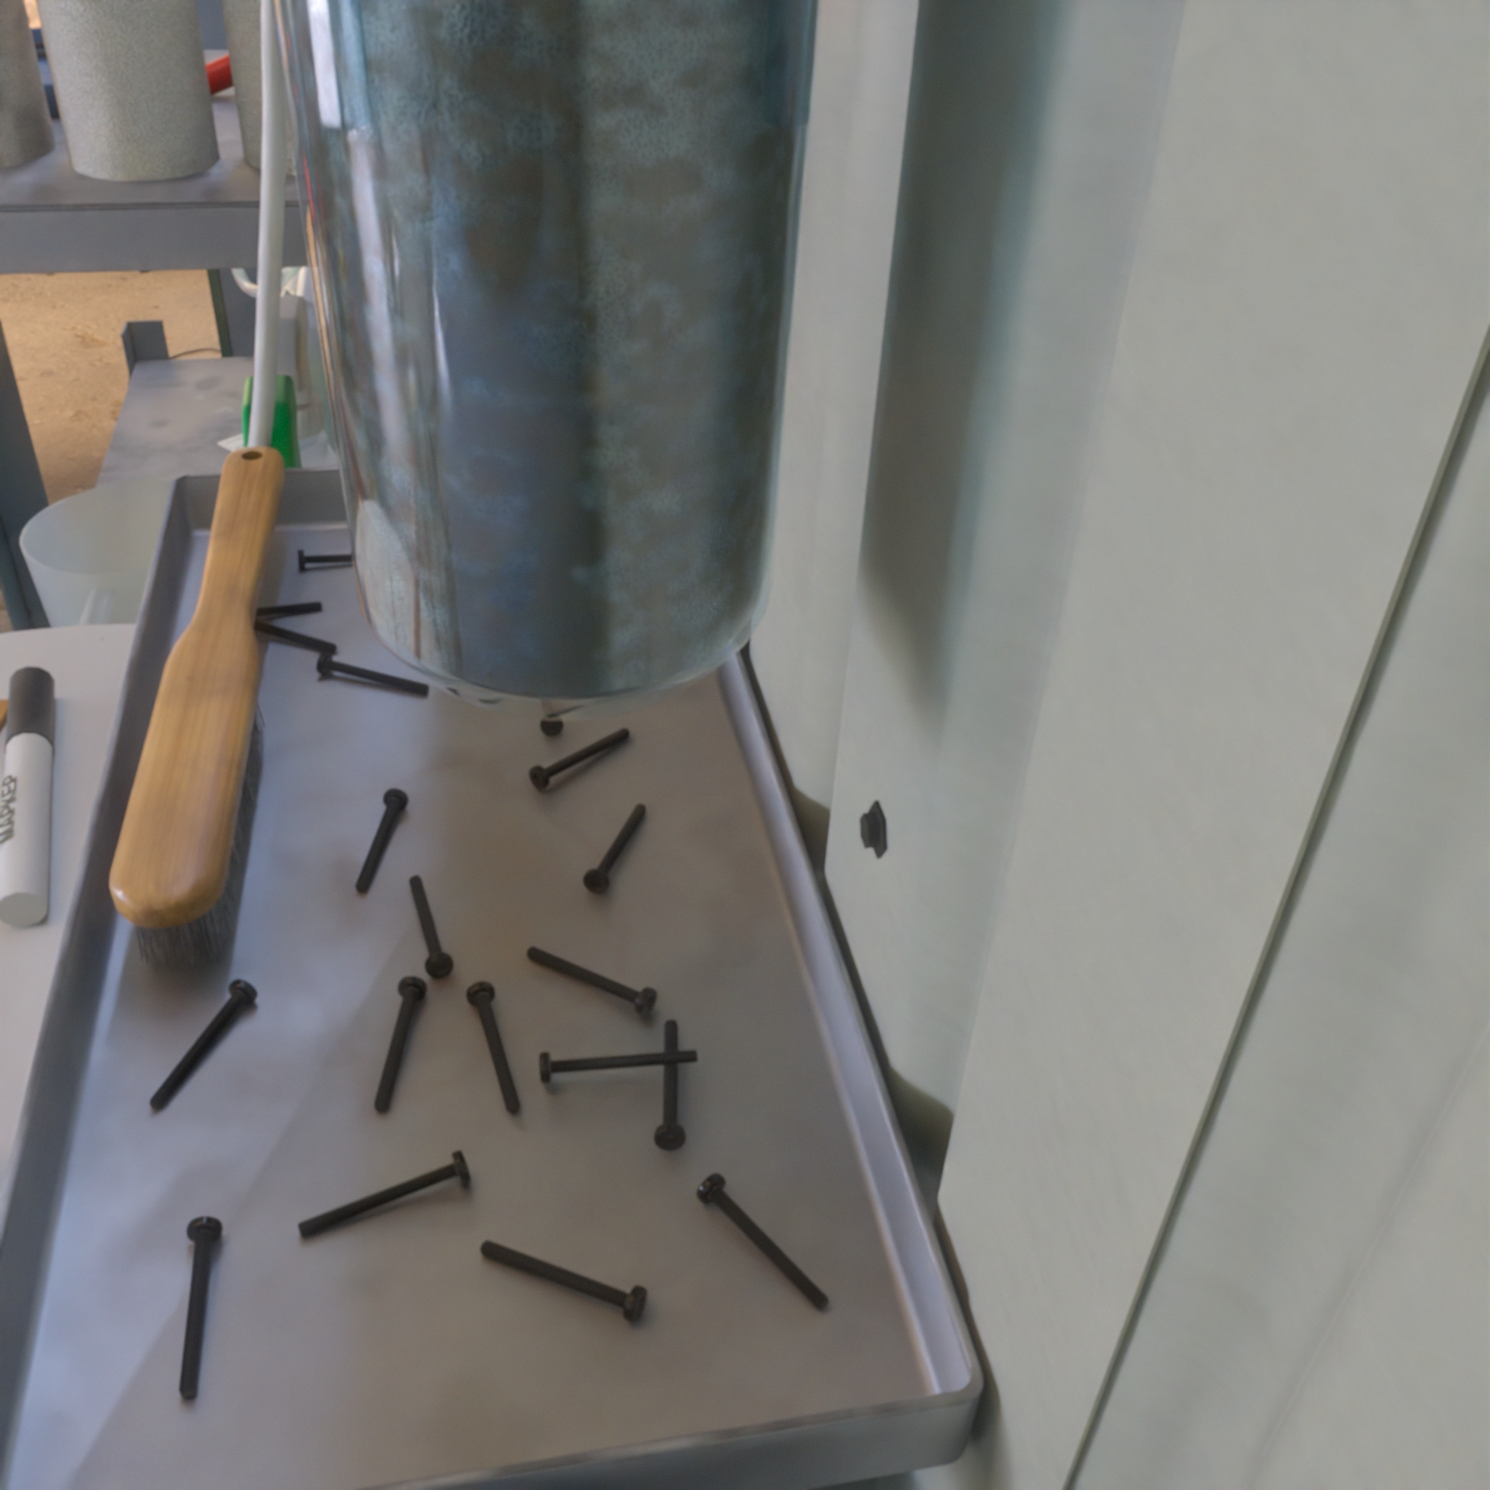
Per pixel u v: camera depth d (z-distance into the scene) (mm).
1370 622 162
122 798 469
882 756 364
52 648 619
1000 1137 299
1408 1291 166
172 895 402
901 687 343
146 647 522
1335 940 184
